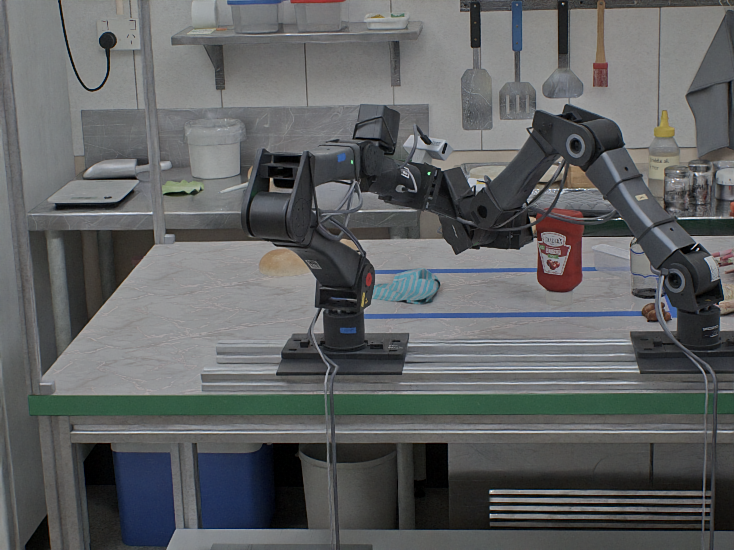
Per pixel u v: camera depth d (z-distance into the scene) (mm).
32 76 3646
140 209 3504
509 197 2553
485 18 3789
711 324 2329
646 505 3500
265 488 3857
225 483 3775
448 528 3890
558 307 2728
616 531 3296
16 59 3532
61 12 3810
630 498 3499
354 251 2344
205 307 2800
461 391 2332
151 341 2618
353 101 3875
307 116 3881
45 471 2424
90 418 2393
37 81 3683
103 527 3964
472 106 3828
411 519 3651
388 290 2819
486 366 2345
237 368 2374
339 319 2370
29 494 3605
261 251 3171
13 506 3509
